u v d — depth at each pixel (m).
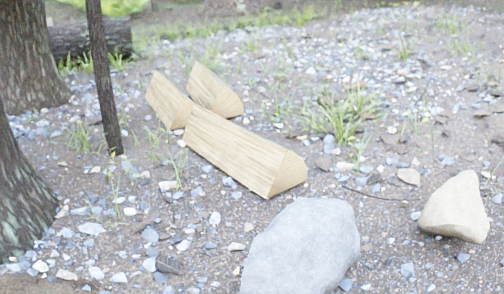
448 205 0.377
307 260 0.364
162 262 0.472
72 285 0.411
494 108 0.777
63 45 1.938
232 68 1.684
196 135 0.892
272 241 0.388
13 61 1.261
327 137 0.845
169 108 1.083
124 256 0.496
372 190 0.593
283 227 0.406
